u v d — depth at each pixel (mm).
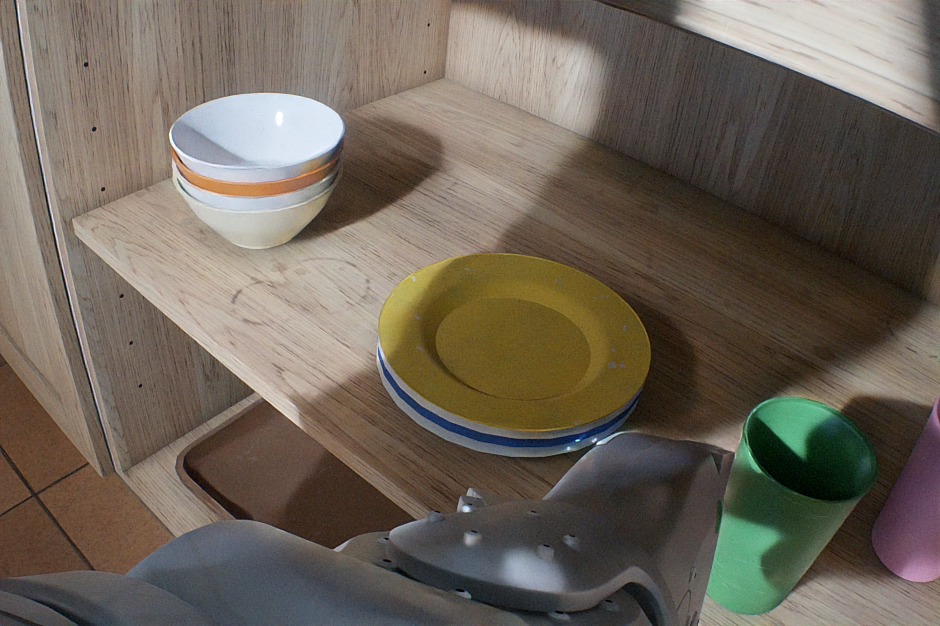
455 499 510
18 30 612
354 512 915
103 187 732
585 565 126
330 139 702
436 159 870
